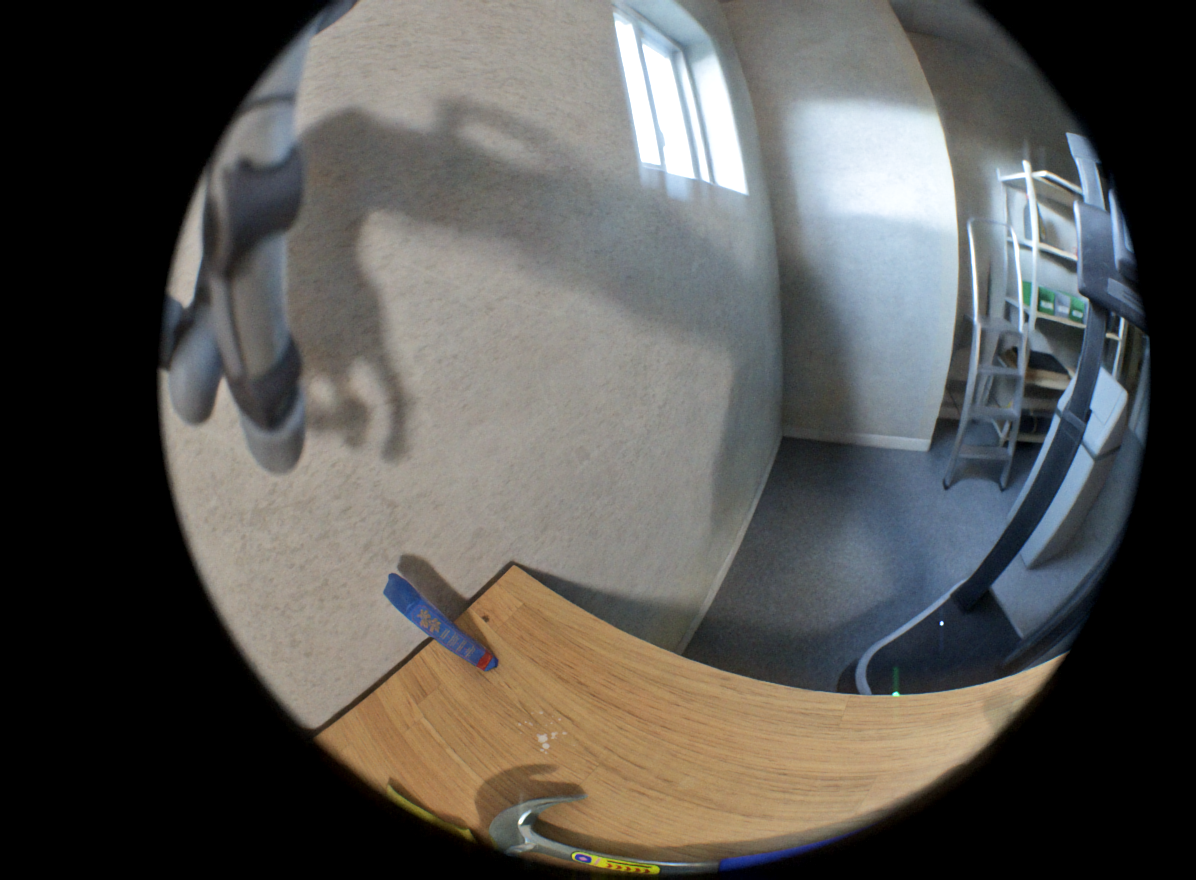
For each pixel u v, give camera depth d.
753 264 1.031
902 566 0.850
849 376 1.489
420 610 0.127
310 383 0.131
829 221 1.228
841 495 1.305
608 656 0.184
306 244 0.111
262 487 0.084
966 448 1.031
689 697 0.145
